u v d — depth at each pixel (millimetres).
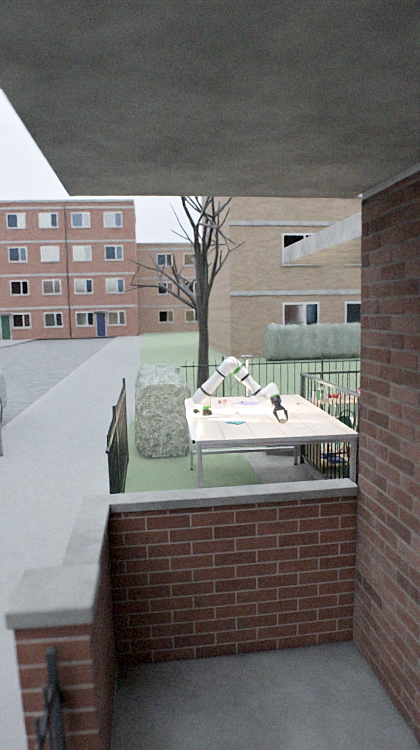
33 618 1242
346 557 2599
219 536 2493
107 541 2355
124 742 2032
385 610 2271
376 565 2364
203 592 2519
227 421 4402
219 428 4191
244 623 2569
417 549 1983
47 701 1133
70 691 1294
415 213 1909
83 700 1302
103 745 1416
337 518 2565
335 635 2649
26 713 1286
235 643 2577
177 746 2009
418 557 1974
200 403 4469
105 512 2282
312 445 5731
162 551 2464
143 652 2517
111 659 2249
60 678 1286
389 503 2216
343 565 2602
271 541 2532
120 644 2496
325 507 2548
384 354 2218
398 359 2094
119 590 2460
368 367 2393
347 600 2631
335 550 2586
